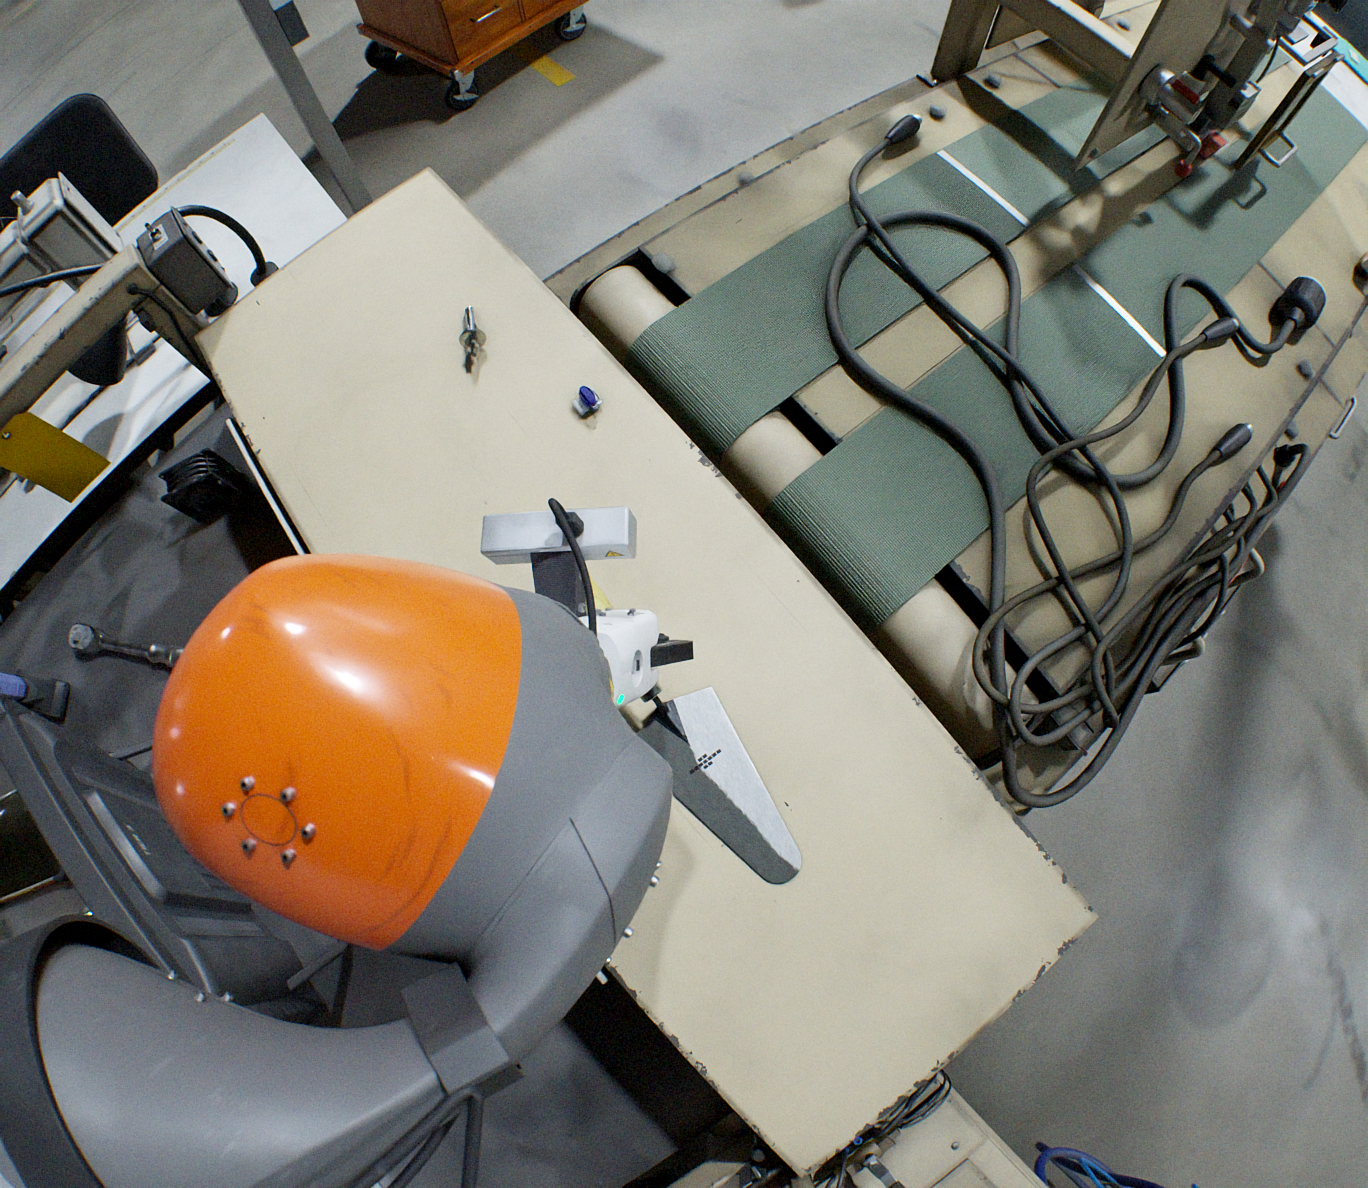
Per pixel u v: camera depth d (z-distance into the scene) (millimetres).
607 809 202
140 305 600
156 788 169
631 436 637
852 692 582
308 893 170
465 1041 168
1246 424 672
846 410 690
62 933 174
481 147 1952
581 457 632
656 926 538
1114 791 1490
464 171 1927
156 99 2139
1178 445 684
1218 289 737
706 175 1907
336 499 625
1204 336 701
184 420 840
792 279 725
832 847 552
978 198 760
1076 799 1488
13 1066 103
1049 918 534
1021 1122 1305
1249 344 704
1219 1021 1340
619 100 1996
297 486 629
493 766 183
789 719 577
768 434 683
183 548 789
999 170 773
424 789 173
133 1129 114
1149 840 1459
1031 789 656
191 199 915
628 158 1927
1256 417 695
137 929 428
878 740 572
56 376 573
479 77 2045
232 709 157
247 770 157
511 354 659
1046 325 715
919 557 651
